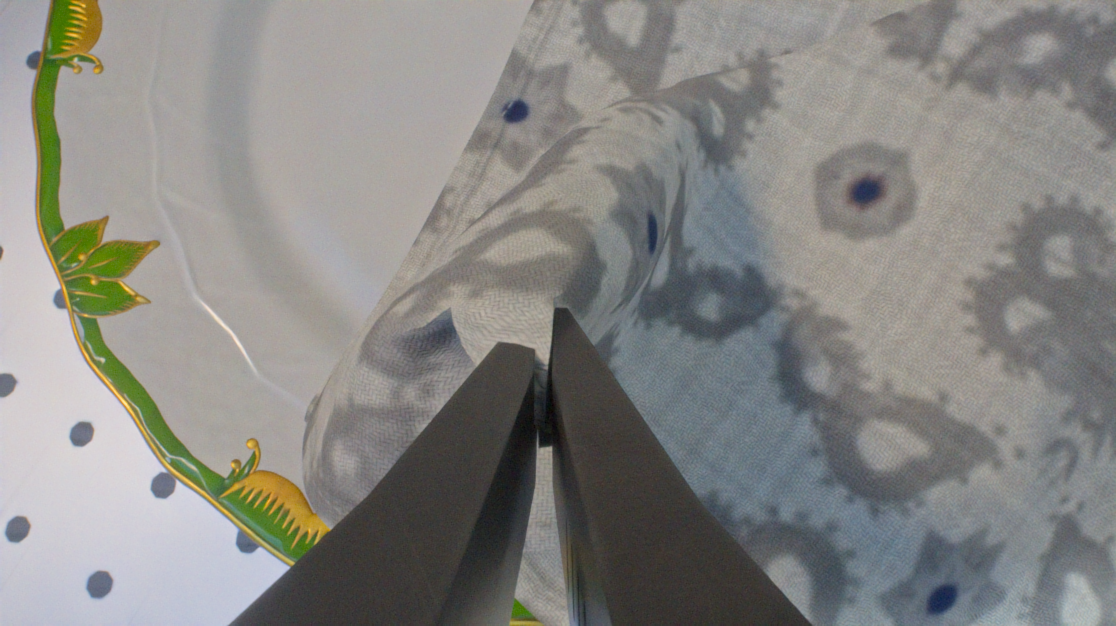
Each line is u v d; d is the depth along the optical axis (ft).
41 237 0.591
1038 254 0.518
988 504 0.499
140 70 0.635
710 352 0.551
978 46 0.543
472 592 0.218
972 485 0.495
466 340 0.306
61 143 0.613
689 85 0.580
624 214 0.402
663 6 0.611
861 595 0.485
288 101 0.658
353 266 0.619
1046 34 0.527
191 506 0.612
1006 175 0.531
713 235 0.579
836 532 0.488
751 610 0.186
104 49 0.636
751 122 0.595
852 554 0.486
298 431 0.555
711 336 0.555
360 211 0.630
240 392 0.564
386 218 0.627
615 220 0.392
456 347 0.334
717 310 0.563
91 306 0.578
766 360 0.539
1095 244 0.515
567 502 0.262
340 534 0.208
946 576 0.504
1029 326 0.507
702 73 0.611
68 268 0.585
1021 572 0.527
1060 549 0.531
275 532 0.528
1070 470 0.512
